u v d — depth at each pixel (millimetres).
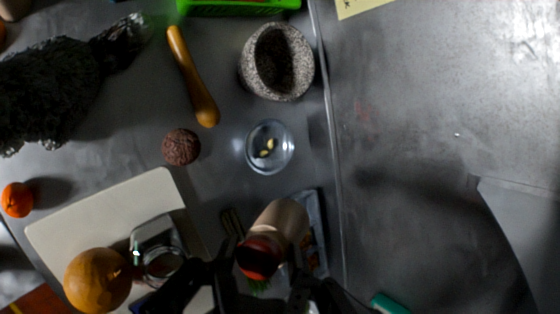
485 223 291
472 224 312
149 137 361
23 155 242
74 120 262
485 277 307
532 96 183
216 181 451
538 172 202
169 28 316
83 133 297
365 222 541
